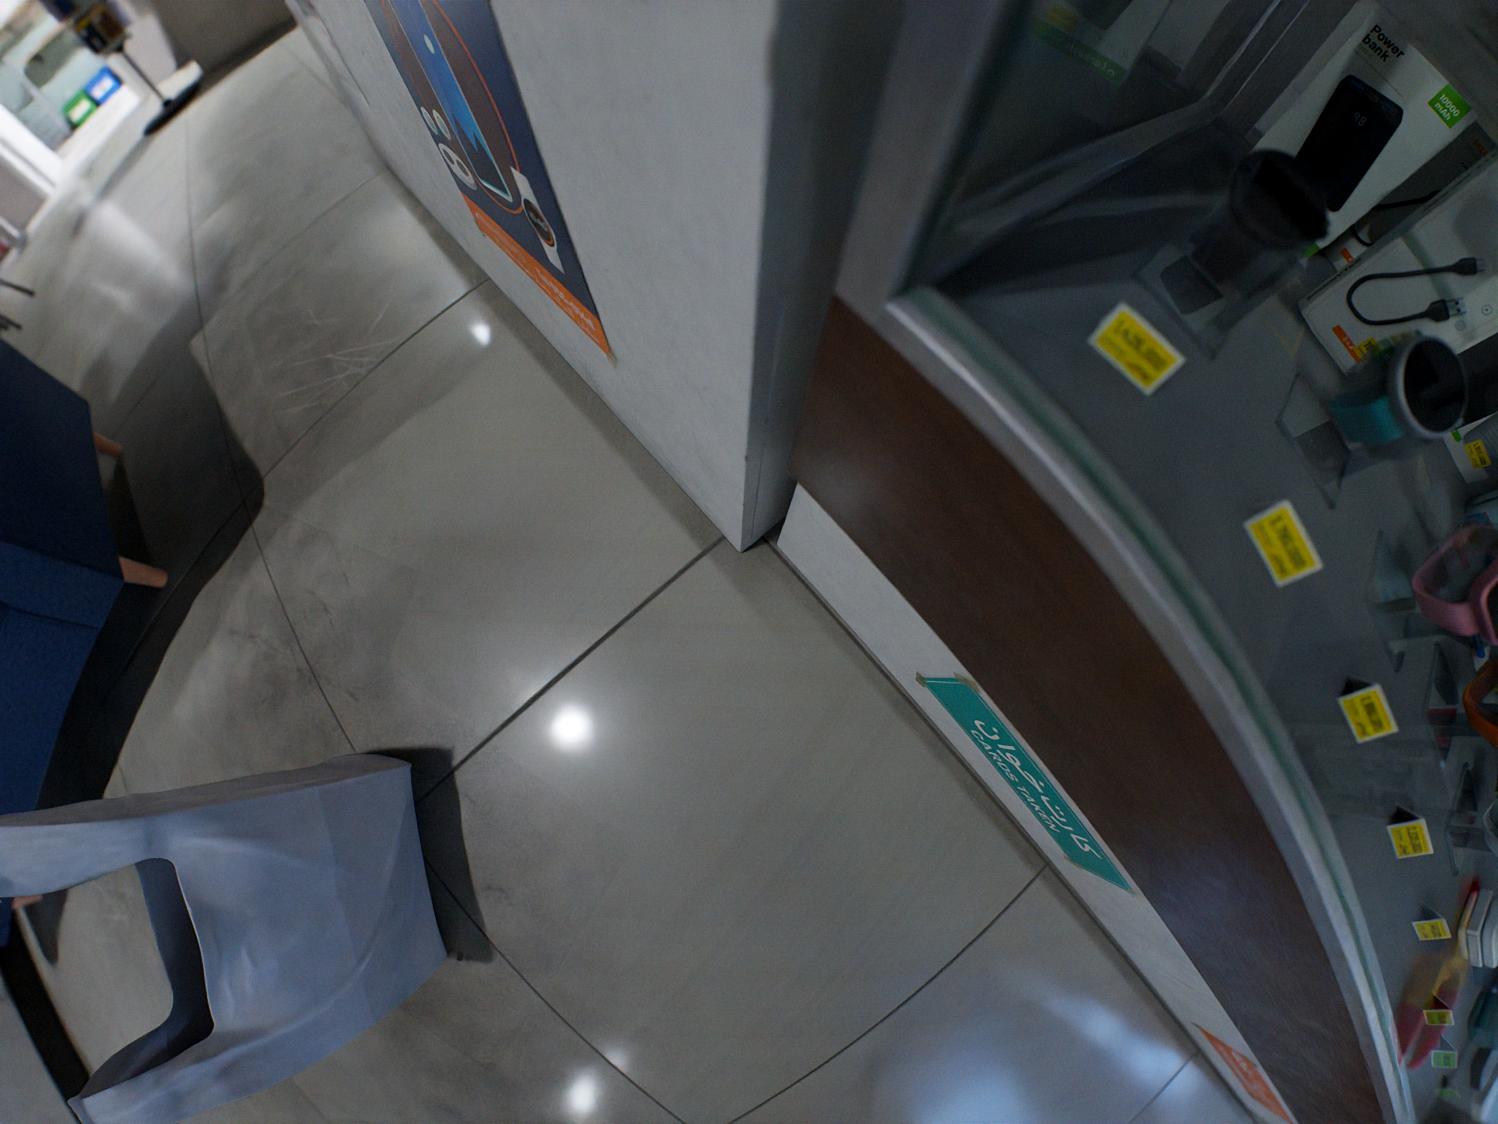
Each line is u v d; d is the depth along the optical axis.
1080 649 0.183
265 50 1.045
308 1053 0.234
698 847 0.510
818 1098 0.442
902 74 0.079
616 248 0.229
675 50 0.095
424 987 0.457
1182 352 0.161
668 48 0.096
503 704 0.535
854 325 0.167
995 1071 0.446
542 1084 0.434
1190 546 0.143
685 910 0.494
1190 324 0.165
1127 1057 0.438
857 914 0.496
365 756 0.509
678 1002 0.470
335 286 0.660
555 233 0.279
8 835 0.101
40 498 0.306
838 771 0.529
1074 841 0.388
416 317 0.641
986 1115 0.429
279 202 0.728
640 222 0.189
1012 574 0.193
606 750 0.529
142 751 0.488
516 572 0.565
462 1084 0.427
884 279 0.138
